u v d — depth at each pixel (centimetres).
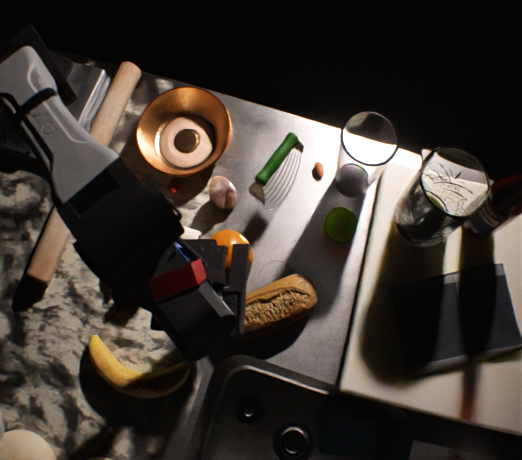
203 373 70.0
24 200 77.9
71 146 37.0
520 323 68.9
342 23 197.8
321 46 194.2
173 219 38.2
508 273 71.1
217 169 79.4
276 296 68.5
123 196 34.9
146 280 37.3
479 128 183.4
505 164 178.7
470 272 70.5
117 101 79.0
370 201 77.7
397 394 66.1
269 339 71.4
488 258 71.8
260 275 74.2
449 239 72.7
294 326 72.0
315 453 80.4
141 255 36.3
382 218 73.7
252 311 67.7
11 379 69.4
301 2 201.0
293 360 70.5
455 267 71.4
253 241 75.8
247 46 194.0
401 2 201.6
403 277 71.0
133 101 83.3
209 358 70.6
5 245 75.6
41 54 43.9
